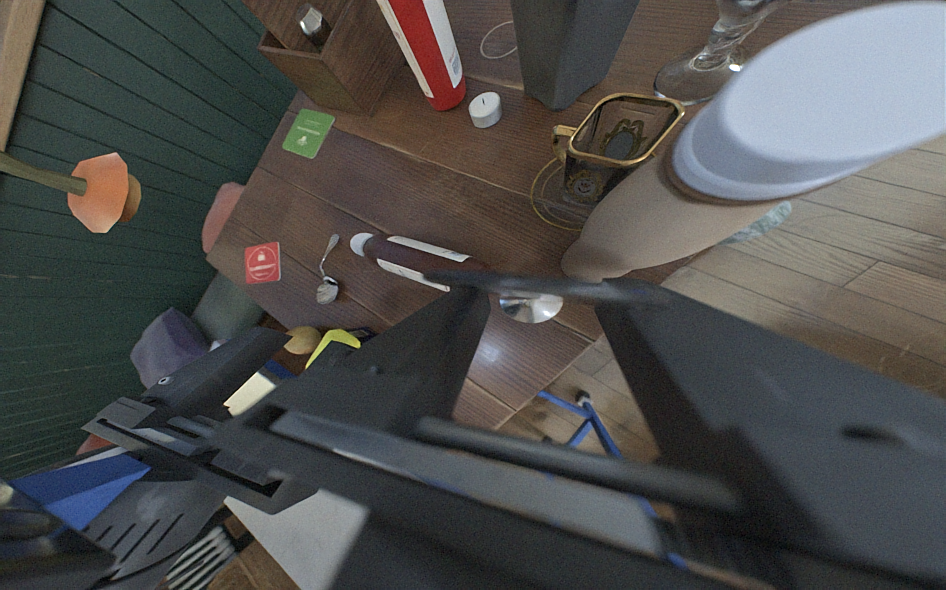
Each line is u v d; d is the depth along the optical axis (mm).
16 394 715
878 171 630
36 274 573
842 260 648
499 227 237
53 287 609
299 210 336
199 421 124
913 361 602
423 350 62
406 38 187
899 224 615
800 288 674
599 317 91
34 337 652
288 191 345
